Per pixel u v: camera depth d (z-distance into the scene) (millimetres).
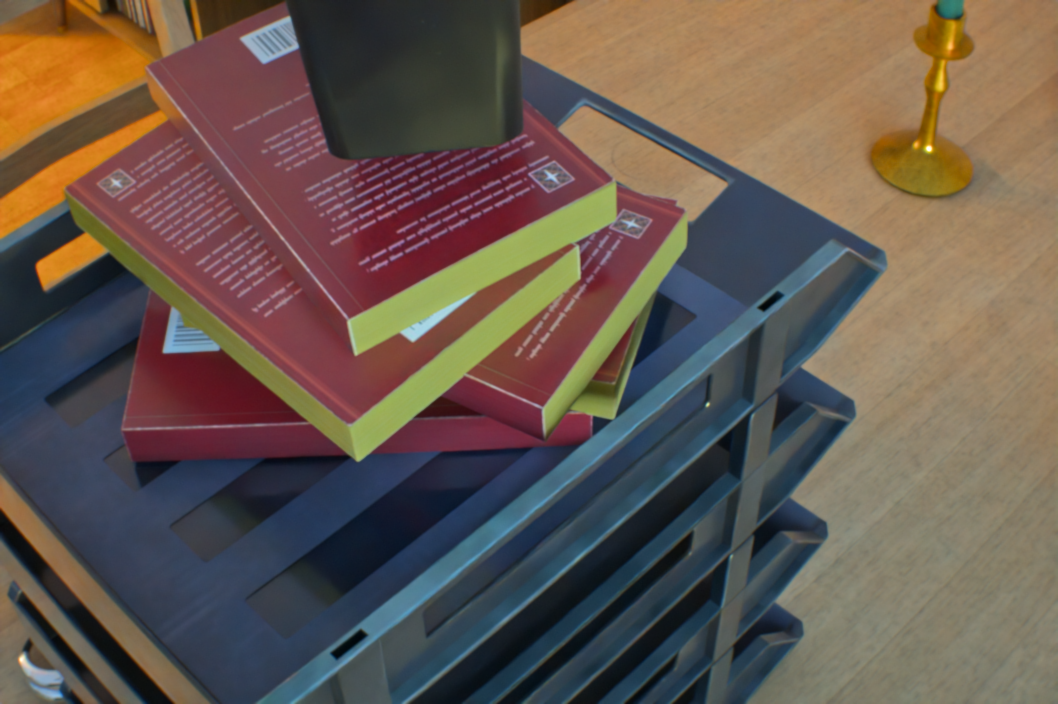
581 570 605
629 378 556
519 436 526
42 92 2563
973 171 1100
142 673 571
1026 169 1102
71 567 465
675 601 592
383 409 459
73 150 1356
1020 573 817
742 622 692
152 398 529
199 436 521
